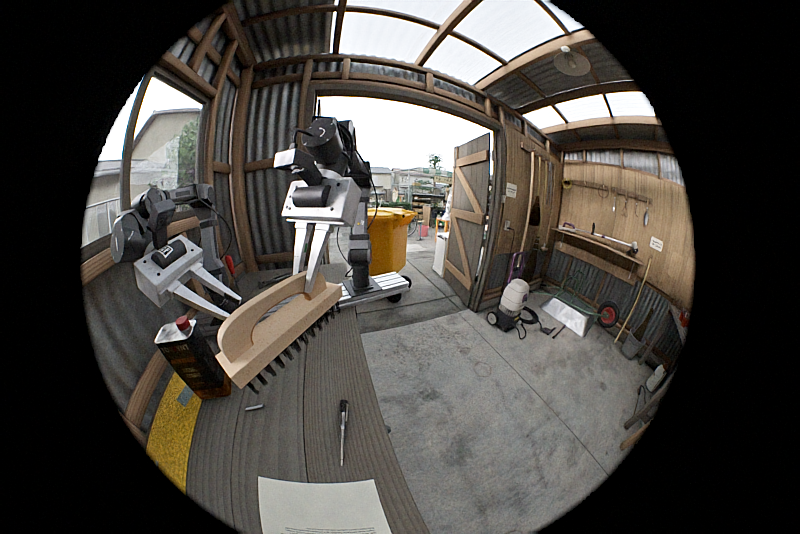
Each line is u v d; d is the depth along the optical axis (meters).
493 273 1.744
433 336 1.484
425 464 0.509
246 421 0.188
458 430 0.681
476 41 0.425
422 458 0.546
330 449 0.186
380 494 0.112
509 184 1.283
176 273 0.143
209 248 0.367
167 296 0.126
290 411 0.244
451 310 1.842
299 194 0.245
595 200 1.107
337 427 0.232
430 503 0.279
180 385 0.167
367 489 0.120
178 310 0.334
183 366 0.150
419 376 1.097
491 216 1.413
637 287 0.608
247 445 0.140
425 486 0.382
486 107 0.975
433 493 0.335
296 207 0.263
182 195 0.207
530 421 0.586
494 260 1.685
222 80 0.271
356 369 0.372
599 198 1.040
